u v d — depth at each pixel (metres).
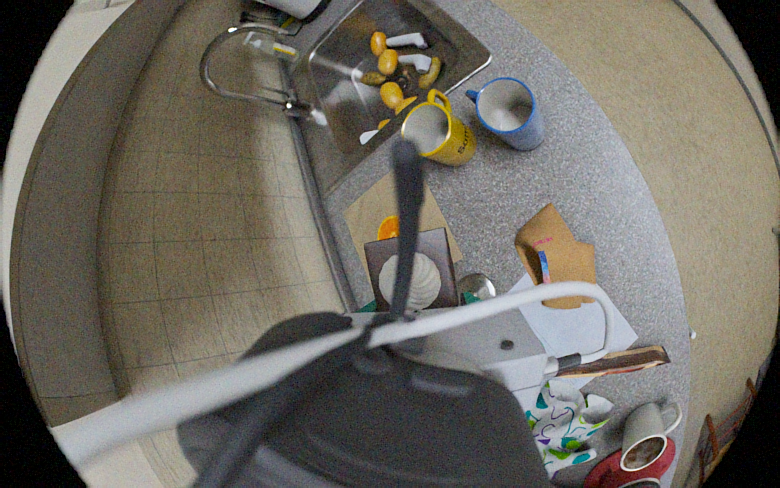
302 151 0.685
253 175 0.557
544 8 0.966
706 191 0.555
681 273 0.675
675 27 0.412
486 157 0.411
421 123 0.410
